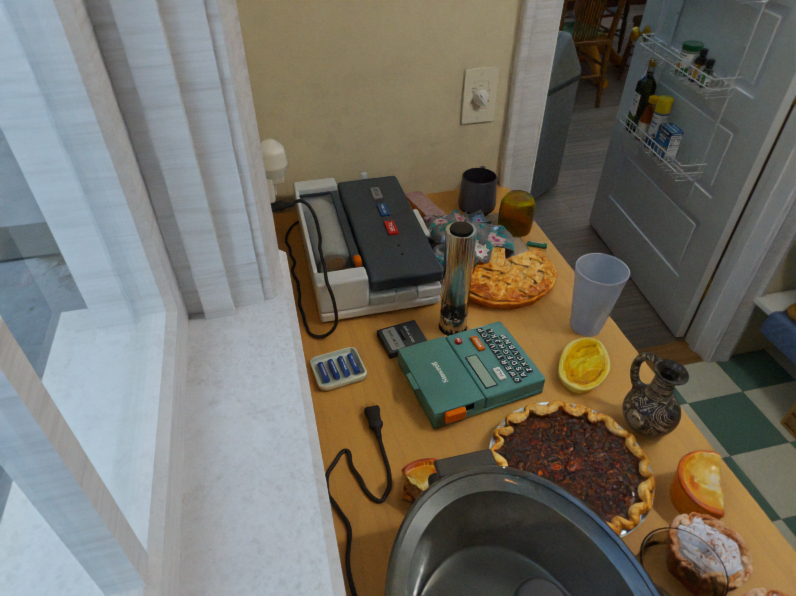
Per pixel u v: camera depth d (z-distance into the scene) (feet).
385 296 3.501
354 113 4.146
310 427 1.552
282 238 4.251
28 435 0.772
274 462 1.463
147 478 1.264
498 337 3.272
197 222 1.636
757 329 7.204
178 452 1.428
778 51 5.544
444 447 2.872
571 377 3.136
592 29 12.259
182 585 1.236
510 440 2.784
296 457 1.474
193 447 1.498
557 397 3.109
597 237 9.468
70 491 0.866
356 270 3.425
